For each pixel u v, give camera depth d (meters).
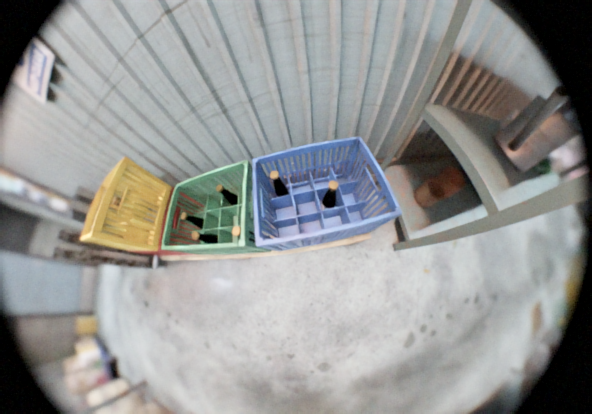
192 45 0.141
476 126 0.161
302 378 0.369
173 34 0.100
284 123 0.393
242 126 0.392
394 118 0.358
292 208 0.601
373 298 0.473
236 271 0.650
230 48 0.172
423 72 0.185
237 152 0.497
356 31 0.143
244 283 0.618
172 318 0.584
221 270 0.667
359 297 0.491
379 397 0.228
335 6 0.097
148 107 0.227
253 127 0.403
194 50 0.153
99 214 0.184
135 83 0.148
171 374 0.395
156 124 0.286
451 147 0.183
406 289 0.443
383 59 0.191
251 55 0.199
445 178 0.371
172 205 0.457
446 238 0.237
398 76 0.223
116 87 0.129
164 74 0.168
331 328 0.460
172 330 0.548
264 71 0.241
